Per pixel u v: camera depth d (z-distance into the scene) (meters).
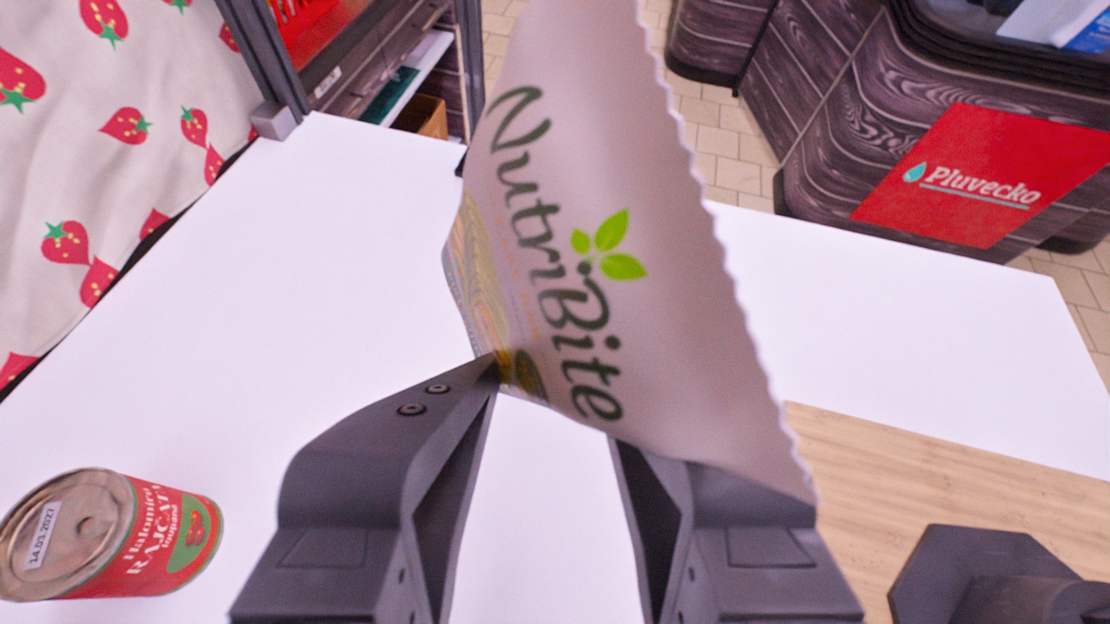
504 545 0.381
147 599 0.344
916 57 1.276
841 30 1.625
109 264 0.488
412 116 1.722
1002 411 0.484
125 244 0.506
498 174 0.079
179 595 0.347
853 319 0.536
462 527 0.105
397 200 0.588
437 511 0.101
